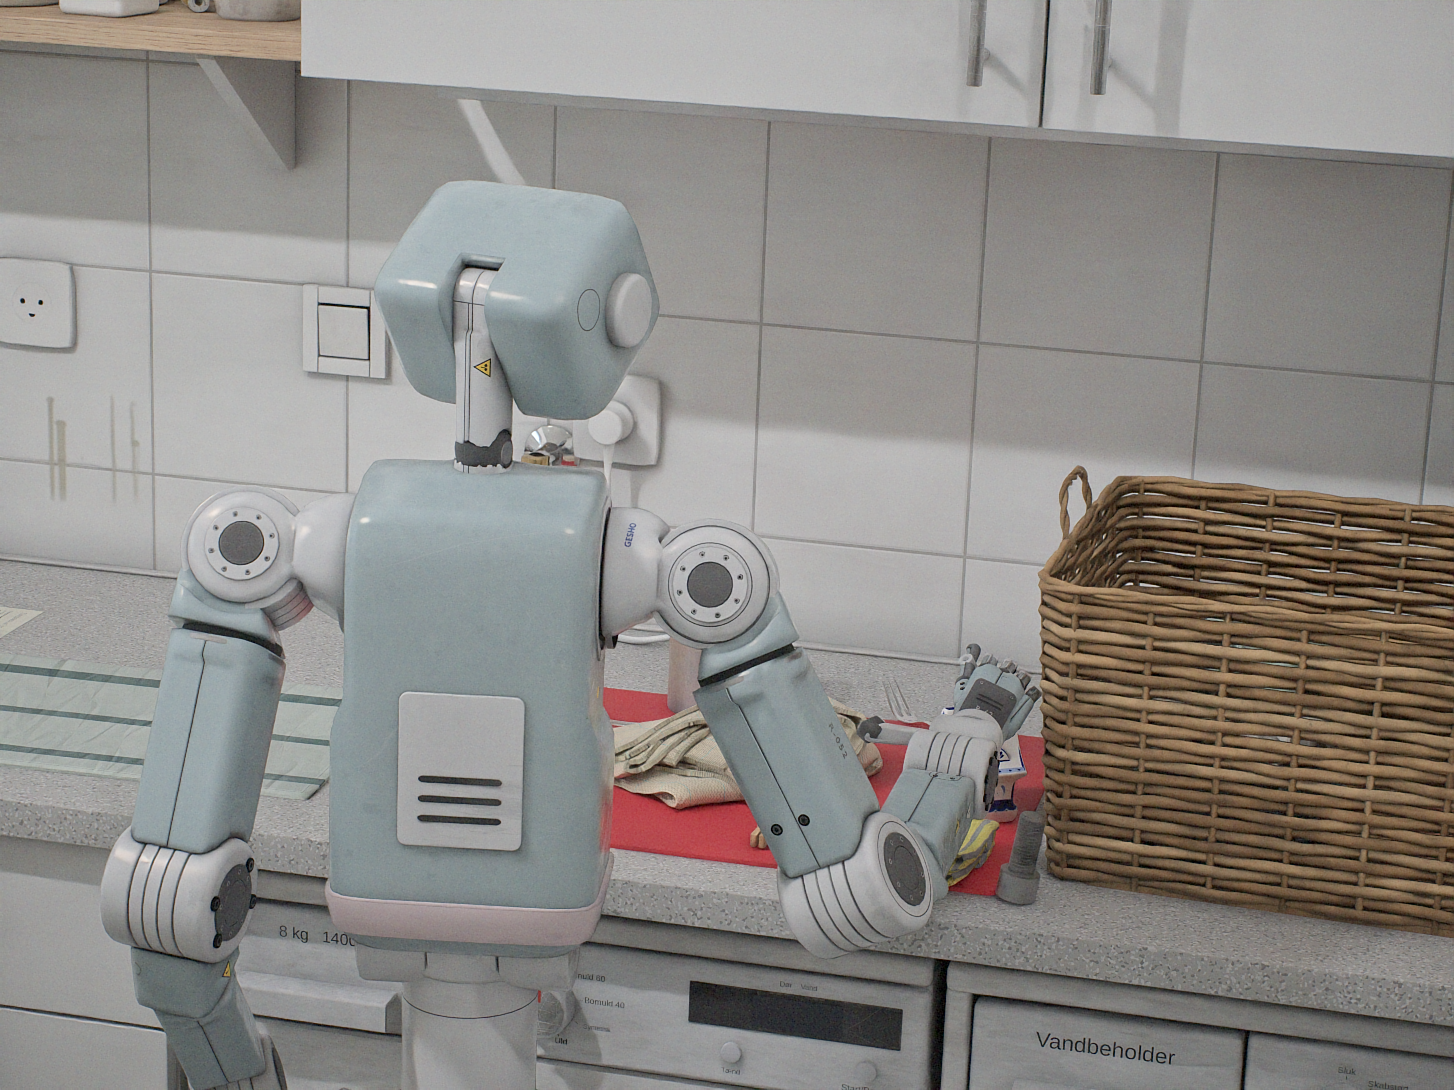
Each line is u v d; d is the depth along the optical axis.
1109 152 2.677
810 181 2.748
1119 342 2.717
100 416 2.978
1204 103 2.300
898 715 2.649
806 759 1.962
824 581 2.841
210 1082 2.064
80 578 2.979
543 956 1.980
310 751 2.516
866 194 2.739
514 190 1.976
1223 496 2.533
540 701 1.927
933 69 2.343
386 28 2.440
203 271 2.913
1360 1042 2.214
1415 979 2.156
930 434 2.781
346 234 2.868
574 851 1.951
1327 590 2.525
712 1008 2.328
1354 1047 2.219
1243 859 2.260
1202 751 2.237
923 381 2.770
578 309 1.904
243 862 1.975
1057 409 2.746
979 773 2.158
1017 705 2.279
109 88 2.889
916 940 2.236
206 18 2.692
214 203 2.893
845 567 2.833
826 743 1.979
